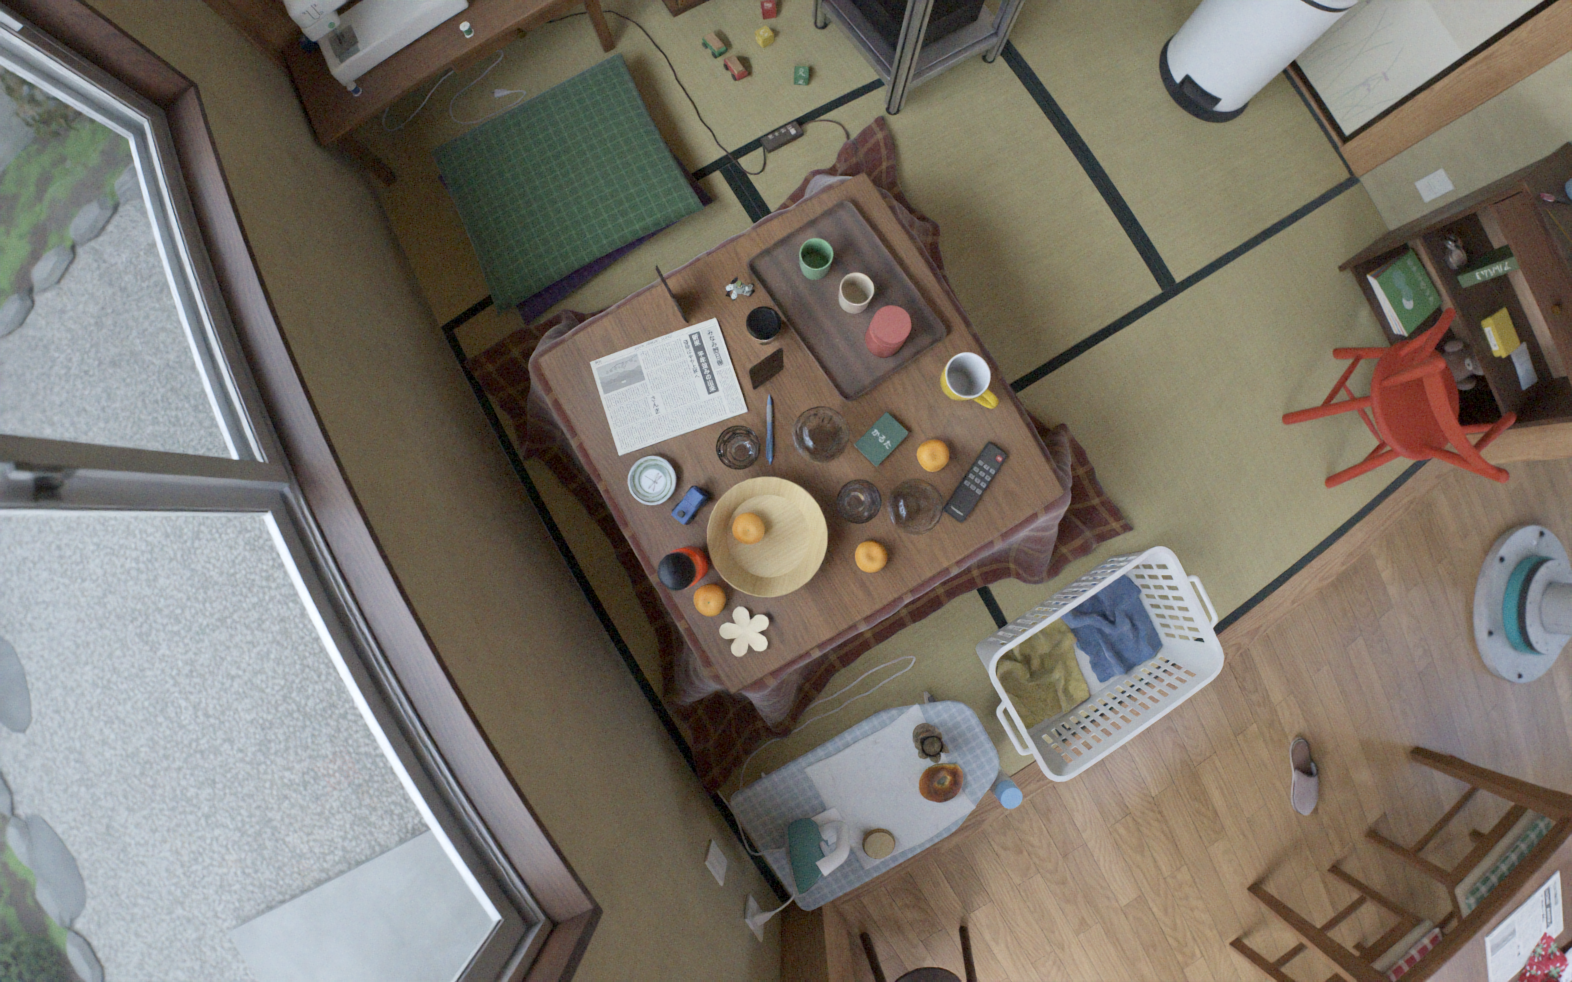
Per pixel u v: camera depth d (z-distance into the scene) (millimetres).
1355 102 1725
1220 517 1835
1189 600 1599
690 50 1875
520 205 1724
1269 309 1854
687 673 1624
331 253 1357
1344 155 1863
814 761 1613
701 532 1441
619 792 1326
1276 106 1875
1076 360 1848
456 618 1123
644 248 1856
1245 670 1822
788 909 1747
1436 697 1818
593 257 1743
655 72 1872
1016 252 1856
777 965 1493
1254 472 1839
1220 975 1792
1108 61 1876
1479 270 1429
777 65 1873
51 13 696
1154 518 1835
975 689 1822
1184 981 1792
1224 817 1809
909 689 1822
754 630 1433
